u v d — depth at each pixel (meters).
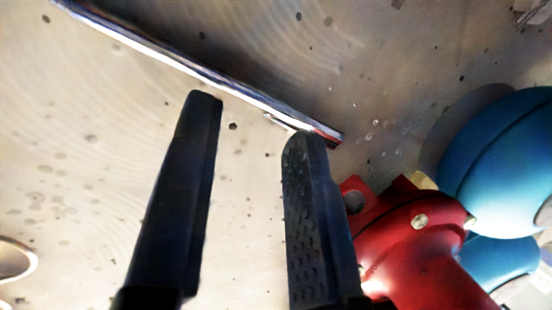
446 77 0.133
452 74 0.133
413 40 0.115
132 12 0.080
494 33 0.127
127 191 0.112
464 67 0.133
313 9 0.095
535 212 0.119
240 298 0.186
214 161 0.065
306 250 0.072
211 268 0.157
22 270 0.117
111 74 0.087
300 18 0.095
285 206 0.090
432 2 0.108
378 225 0.109
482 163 0.118
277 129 0.119
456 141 0.132
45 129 0.090
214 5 0.085
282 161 0.102
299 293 0.069
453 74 0.133
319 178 0.083
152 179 0.113
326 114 0.122
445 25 0.116
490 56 0.134
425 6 0.108
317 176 0.083
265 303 0.200
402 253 0.111
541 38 0.139
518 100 0.120
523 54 0.141
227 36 0.091
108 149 0.100
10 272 0.116
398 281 0.112
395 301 0.114
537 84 0.158
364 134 0.137
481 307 0.094
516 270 0.164
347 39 0.106
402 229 0.107
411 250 0.111
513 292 0.183
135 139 0.101
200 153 0.063
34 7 0.073
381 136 0.141
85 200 0.108
